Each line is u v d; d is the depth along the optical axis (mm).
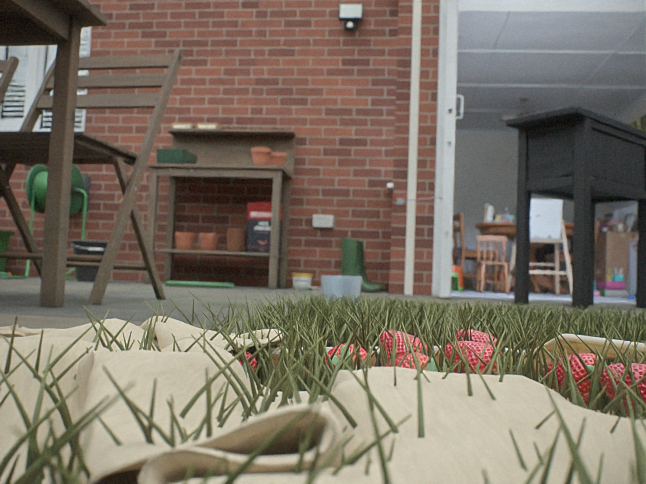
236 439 192
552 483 201
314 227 4684
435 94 4217
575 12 5290
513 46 6135
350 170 4677
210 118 4819
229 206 4765
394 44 4692
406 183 4207
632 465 132
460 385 274
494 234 7489
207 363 315
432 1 4254
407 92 4239
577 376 443
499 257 9402
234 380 330
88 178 4881
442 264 3435
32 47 5073
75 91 1533
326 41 4750
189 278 4769
